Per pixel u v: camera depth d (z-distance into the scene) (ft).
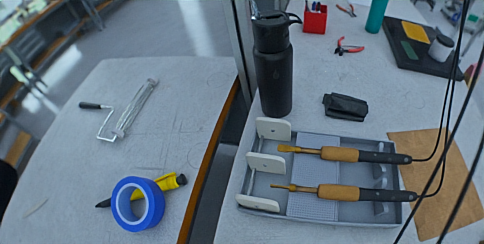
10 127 4.476
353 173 1.423
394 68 2.162
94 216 1.149
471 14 7.393
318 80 1.998
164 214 1.234
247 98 2.269
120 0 11.068
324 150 1.334
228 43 6.657
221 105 1.804
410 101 1.873
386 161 1.300
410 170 1.450
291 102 1.685
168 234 1.157
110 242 1.060
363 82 2.001
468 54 7.076
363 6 3.171
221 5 8.732
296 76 2.026
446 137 1.042
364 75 2.064
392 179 1.388
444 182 1.379
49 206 1.112
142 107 1.795
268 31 1.064
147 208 1.083
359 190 1.173
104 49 7.126
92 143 1.533
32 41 4.587
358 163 1.468
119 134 1.498
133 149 1.520
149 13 8.978
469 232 1.135
